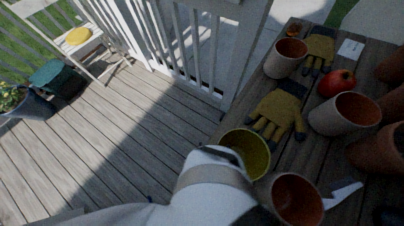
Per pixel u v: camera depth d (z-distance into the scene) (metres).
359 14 1.248
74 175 1.154
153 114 1.327
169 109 1.334
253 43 0.568
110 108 1.401
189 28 1.810
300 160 0.294
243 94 0.372
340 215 0.251
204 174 0.101
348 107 0.292
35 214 1.058
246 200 0.086
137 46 1.231
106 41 1.382
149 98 1.418
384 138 0.216
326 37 0.407
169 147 1.181
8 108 1.149
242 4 0.475
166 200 1.019
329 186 0.270
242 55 0.645
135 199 1.040
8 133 1.384
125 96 1.445
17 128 1.400
